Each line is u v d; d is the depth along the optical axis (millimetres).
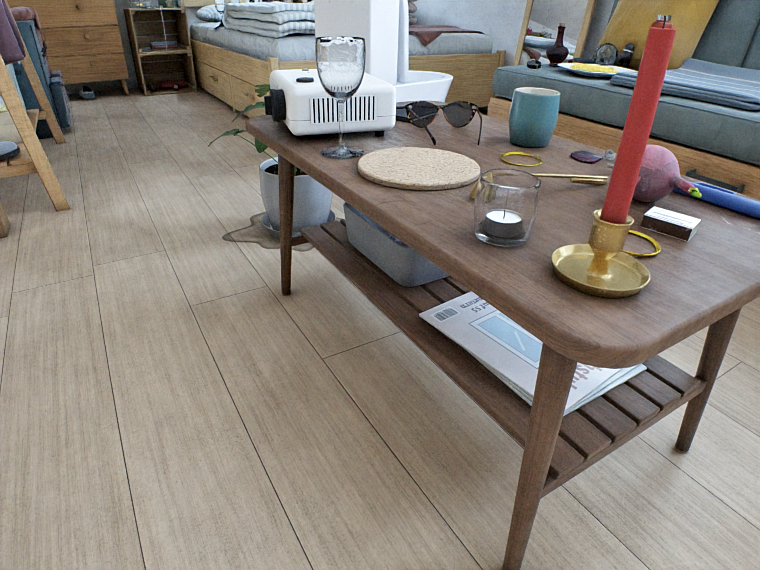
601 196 638
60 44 3109
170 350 997
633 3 1820
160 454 770
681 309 405
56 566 606
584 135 1606
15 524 653
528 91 850
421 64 2658
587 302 411
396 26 1719
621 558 636
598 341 364
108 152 2227
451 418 854
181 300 1160
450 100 2868
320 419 846
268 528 667
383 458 777
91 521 664
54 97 2412
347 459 773
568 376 465
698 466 767
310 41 2344
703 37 1750
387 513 692
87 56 3220
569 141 886
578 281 418
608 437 604
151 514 678
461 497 717
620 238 415
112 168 2022
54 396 872
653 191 591
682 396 681
